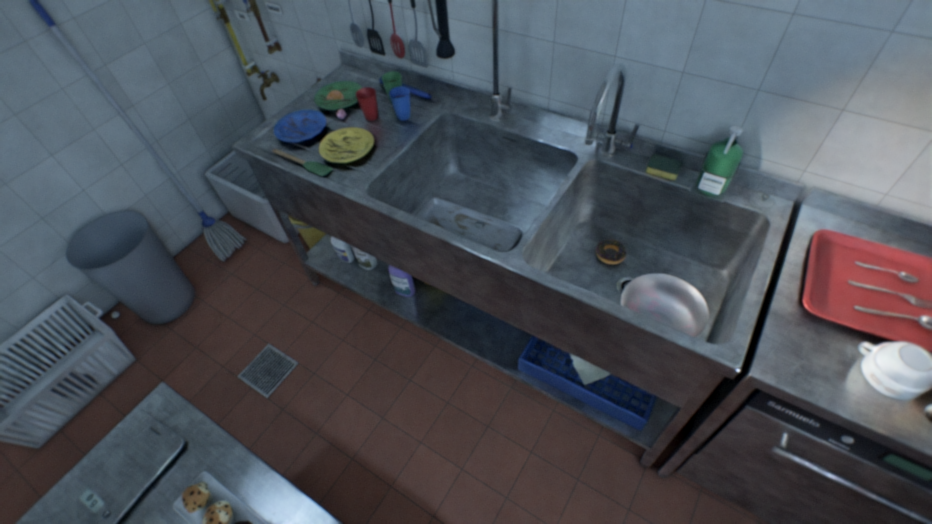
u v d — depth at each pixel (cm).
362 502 185.8
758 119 134.5
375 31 180.3
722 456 151.8
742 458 146.3
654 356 128.7
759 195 145.5
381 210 154.2
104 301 248.4
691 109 143.0
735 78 130.4
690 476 175.6
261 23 217.9
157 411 119.7
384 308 219.0
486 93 179.6
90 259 223.3
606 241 172.6
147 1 211.3
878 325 117.1
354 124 185.1
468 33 167.3
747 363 146.9
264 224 267.6
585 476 185.6
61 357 236.5
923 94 110.5
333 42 208.0
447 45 132.7
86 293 238.9
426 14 171.3
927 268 125.5
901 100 113.6
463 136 189.2
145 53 218.9
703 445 156.3
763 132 136.2
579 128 167.7
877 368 106.4
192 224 274.5
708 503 176.8
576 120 166.1
